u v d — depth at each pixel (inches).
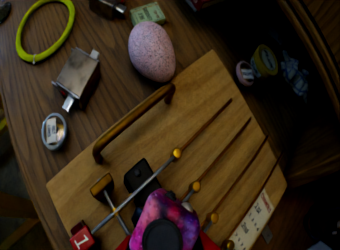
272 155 11.62
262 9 16.89
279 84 14.56
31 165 8.80
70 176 8.59
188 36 13.25
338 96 6.43
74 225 8.07
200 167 10.25
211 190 10.08
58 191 8.25
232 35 14.43
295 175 10.68
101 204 8.65
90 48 11.31
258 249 11.46
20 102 9.37
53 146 8.54
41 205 8.47
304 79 14.03
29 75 9.90
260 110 13.24
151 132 10.09
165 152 10.01
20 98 9.43
